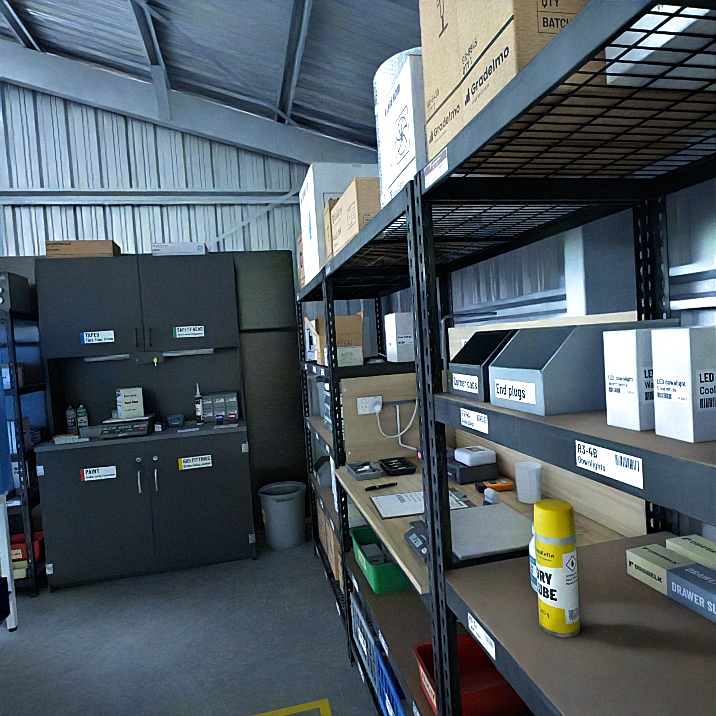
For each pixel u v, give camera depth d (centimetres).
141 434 326.6
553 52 57.6
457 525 137.1
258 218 413.3
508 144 89.5
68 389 365.0
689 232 145.7
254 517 404.4
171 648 250.6
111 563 324.6
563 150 95.0
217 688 218.9
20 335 363.0
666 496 46.5
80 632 270.7
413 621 169.7
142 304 348.2
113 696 218.2
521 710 125.2
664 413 52.9
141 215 392.9
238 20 295.5
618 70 67.6
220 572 332.0
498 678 138.8
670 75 68.4
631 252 151.8
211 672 230.0
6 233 372.3
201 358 385.6
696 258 144.2
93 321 341.4
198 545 336.7
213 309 359.0
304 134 403.2
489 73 75.9
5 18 326.1
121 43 343.3
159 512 330.5
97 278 341.3
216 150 406.1
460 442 233.0
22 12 329.1
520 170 105.3
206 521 337.5
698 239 140.3
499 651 82.3
